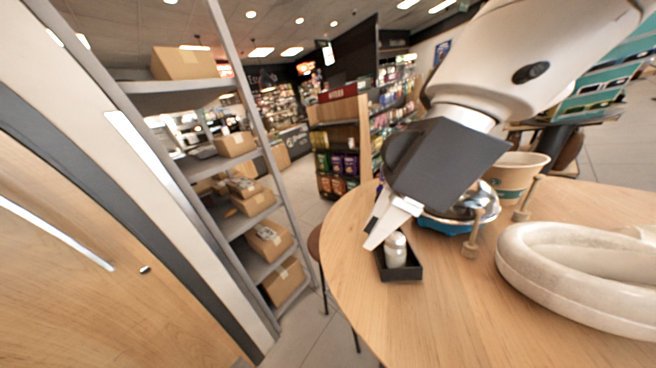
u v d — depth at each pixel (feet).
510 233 0.903
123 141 1.842
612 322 0.722
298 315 4.376
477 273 1.031
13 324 1.727
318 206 8.574
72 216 1.746
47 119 1.589
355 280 1.139
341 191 7.898
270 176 14.235
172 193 2.161
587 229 0.865
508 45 0.438
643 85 12.235
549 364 0.742
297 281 4.543
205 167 2.725
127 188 1.916
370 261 1.236
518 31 0.430
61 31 1.623
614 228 1.148
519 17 0.431
